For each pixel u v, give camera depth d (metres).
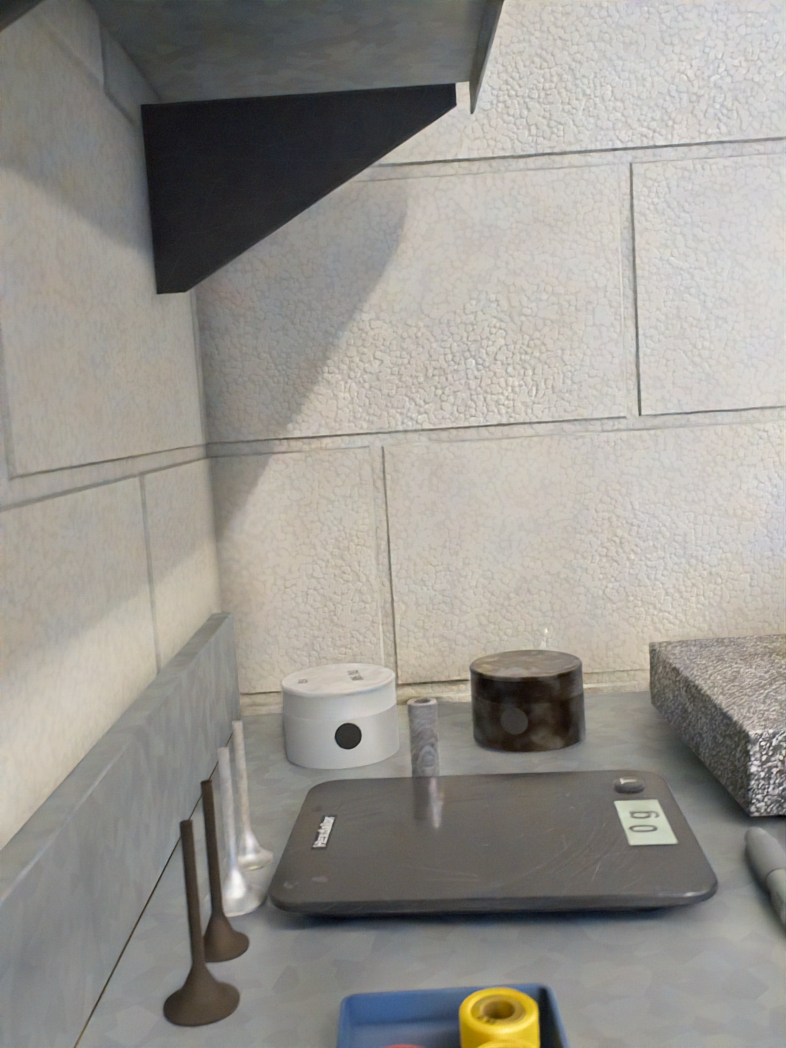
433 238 0.889
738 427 0.904
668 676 0.755
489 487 0.911
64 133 0.549
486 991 0.399
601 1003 0.432
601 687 0.930
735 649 0.770
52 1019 0.401
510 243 0.889
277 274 0.893
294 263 0.891
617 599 0.921
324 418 0.905
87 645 0.531
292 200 0.732
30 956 0.383
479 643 0.926
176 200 0.733
